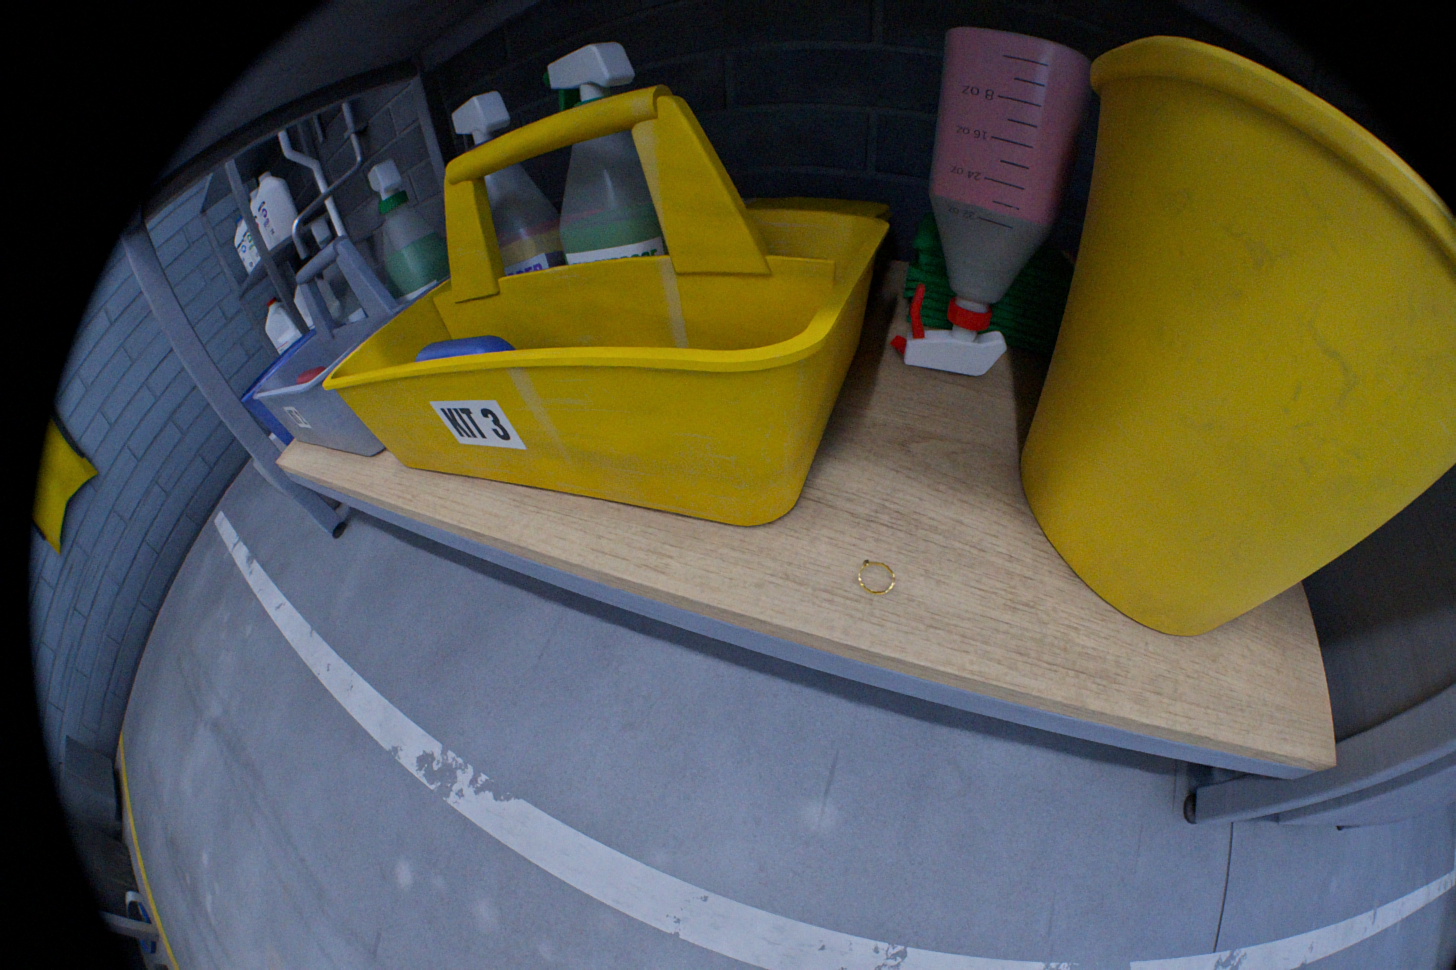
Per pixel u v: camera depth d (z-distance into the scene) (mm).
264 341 591
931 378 323
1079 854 307
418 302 248
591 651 418
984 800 342
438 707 380
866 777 357
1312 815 165
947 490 257
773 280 219
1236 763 188
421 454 257
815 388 190
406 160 374
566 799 342
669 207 182
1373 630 145
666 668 410
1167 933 247
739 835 333
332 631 423
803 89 318
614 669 409
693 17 219
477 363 152
